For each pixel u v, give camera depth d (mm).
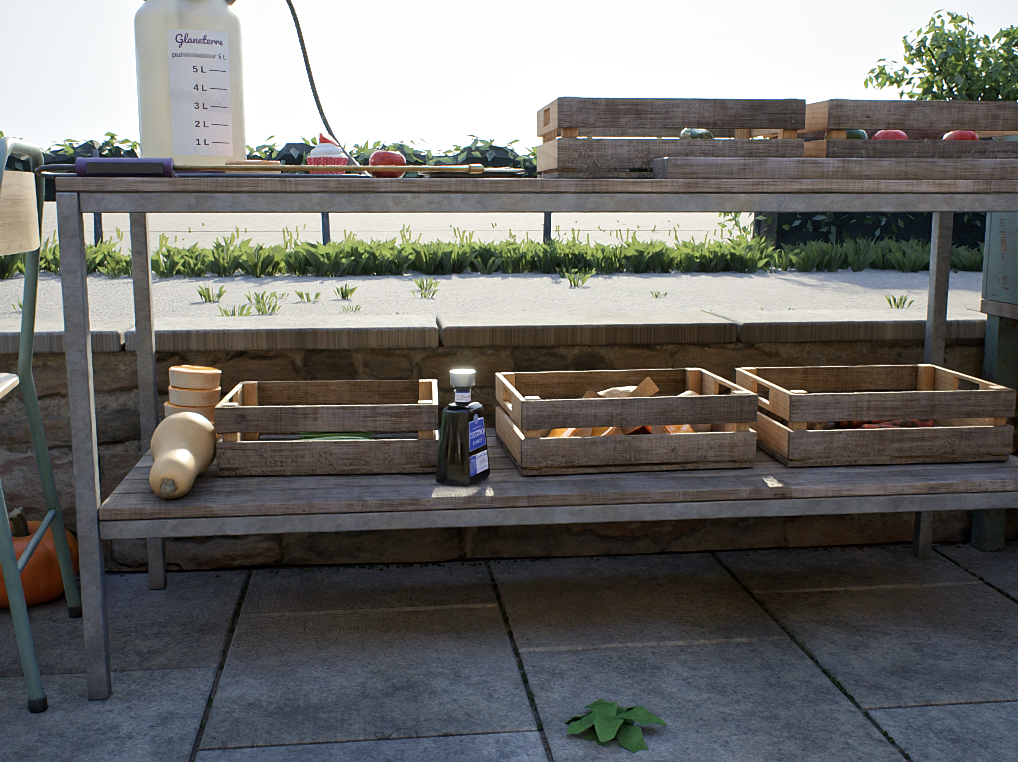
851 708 1690
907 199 1744
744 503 1793
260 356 2268
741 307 7808
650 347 2364
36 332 2184
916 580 2252
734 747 1571
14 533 2115
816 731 1617
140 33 1852
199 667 1846
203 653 1890
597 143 1791
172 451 1738
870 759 1537
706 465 1897
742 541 2450
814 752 1556
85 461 1652
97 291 9047
